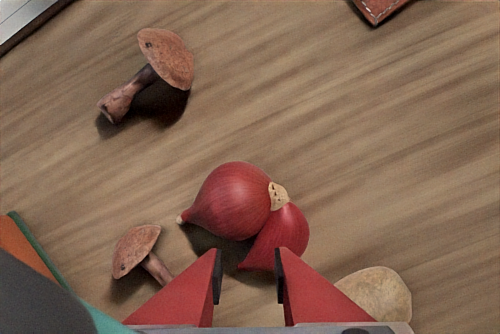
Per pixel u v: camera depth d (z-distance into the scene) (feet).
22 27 0.951
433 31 0.853
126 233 1.059
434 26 0.851
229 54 0.923
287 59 0.910
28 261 1.013
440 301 0.999
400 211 0.960
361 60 0.890
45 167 1.043
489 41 0.842
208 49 0.926
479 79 0.865
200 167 0.996
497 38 0.837
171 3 0.910
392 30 0.865
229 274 1.051
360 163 0.946
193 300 0.531
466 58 0.858
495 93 0.867
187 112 0.967
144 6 0.918
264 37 0.904
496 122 0.882
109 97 0.925
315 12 0.877
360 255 0.998
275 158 0.968
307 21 0.884
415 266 0.987
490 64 0.853
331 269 1.016
